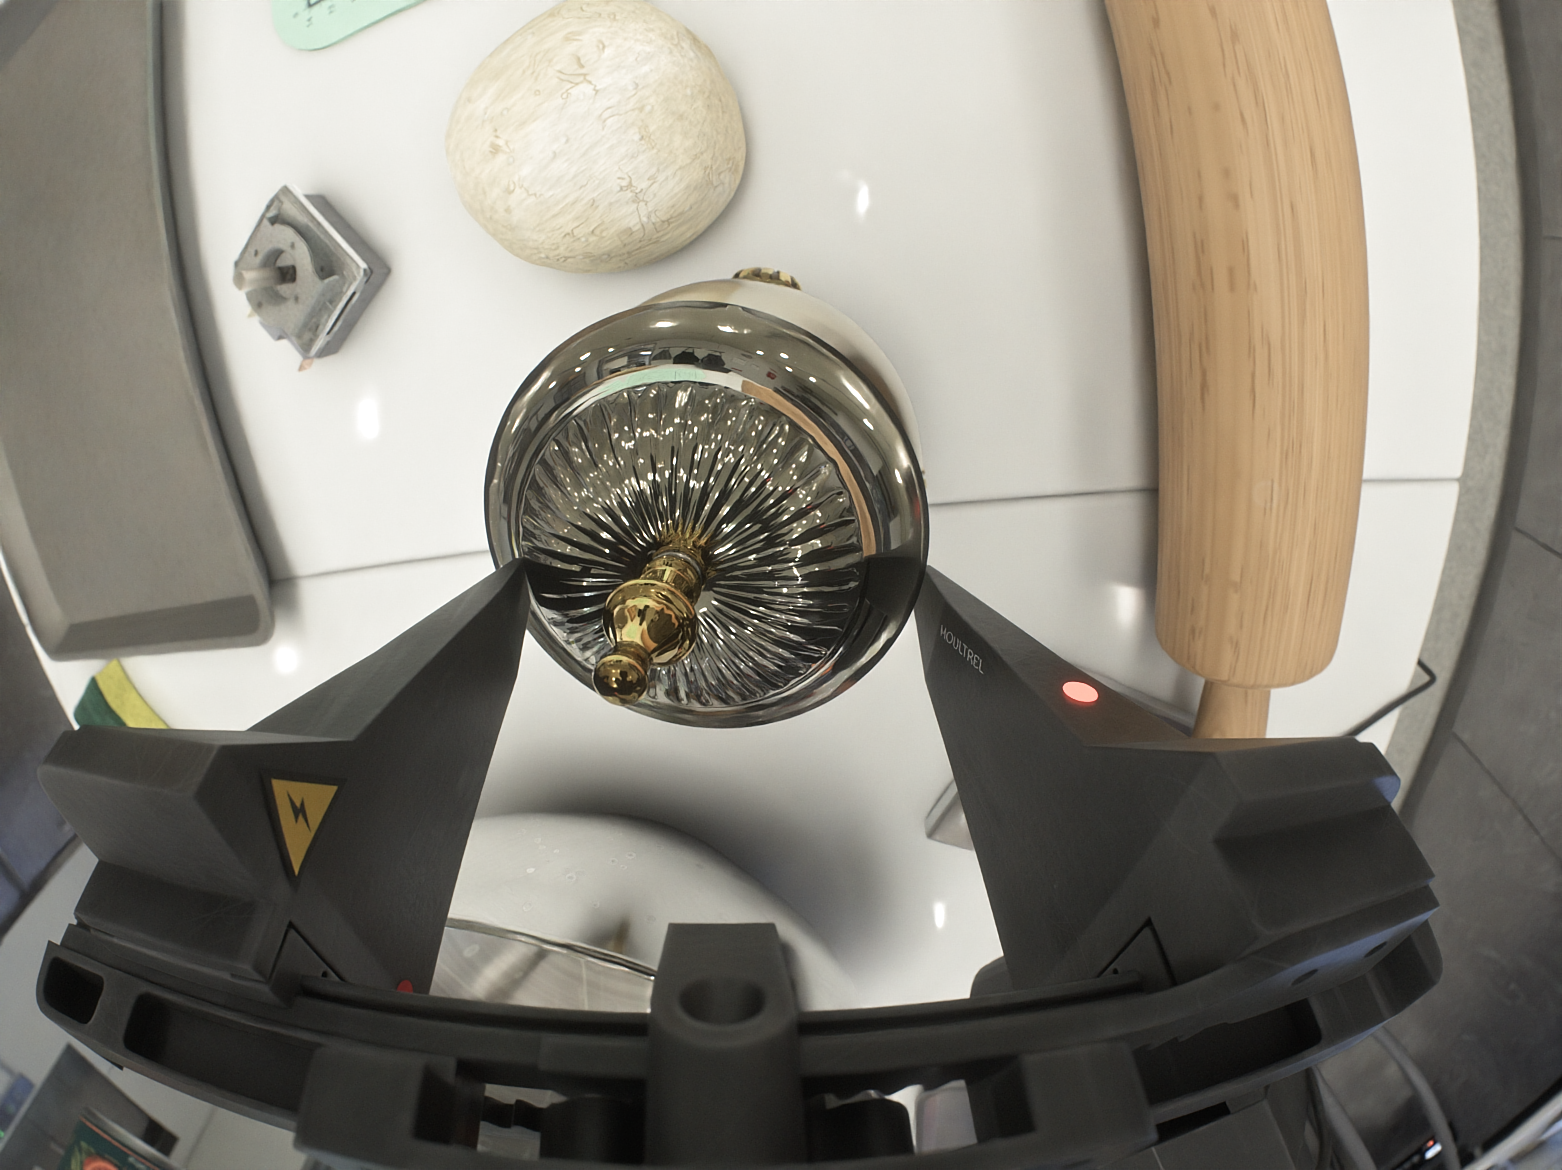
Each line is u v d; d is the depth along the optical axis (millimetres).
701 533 106
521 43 124
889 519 117
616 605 94
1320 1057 56
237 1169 1401
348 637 257
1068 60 146
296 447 219
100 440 222
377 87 160
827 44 152
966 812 110
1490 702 970
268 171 171
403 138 168
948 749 116
